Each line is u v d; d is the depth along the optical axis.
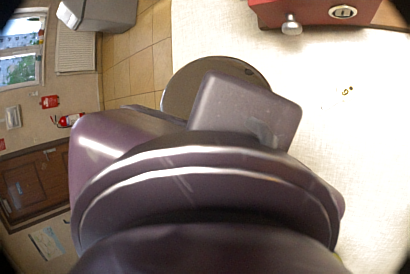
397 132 0.120
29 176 1.543
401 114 0.113
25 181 1.485
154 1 1.246
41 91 1.497
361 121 0.151
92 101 2.159
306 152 0.204
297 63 0.184
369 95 0.137
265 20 0.155
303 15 0.128
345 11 0.094
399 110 0.114
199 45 0.263
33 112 1.449
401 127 0.116
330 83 0.165
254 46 0.211
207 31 0.246
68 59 1.631
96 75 2.129
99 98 2.236
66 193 2.047
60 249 1.711
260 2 0.118
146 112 0.069
